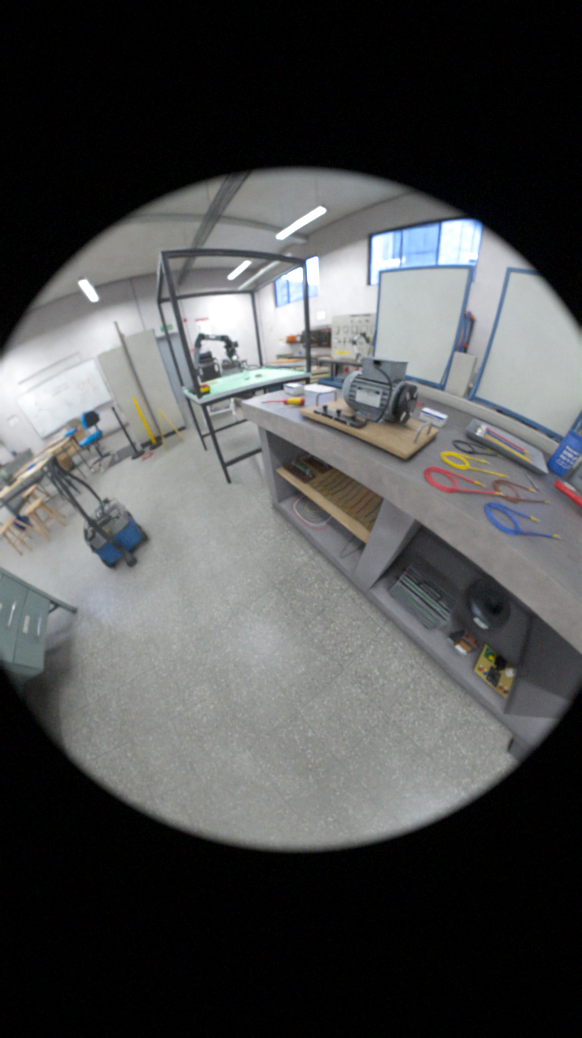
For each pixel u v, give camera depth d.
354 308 2.791
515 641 0.584
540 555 0.218
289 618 0.954
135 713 0.552
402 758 0.433
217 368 2.535
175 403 2.755
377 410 0.528
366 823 0.258
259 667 0.781
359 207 1.277
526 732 0.281
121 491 1.926
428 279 0.625
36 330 1.469
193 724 0.569
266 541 1.319
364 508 0.941
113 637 0.817
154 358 2.122
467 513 0.310
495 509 0.309
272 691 0.702
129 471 2.269
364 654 0.793
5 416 1.757
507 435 0.546
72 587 1.023
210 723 0.582
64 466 2.630
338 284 2.643
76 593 0.991
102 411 3.619
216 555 1.255
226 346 1.307
